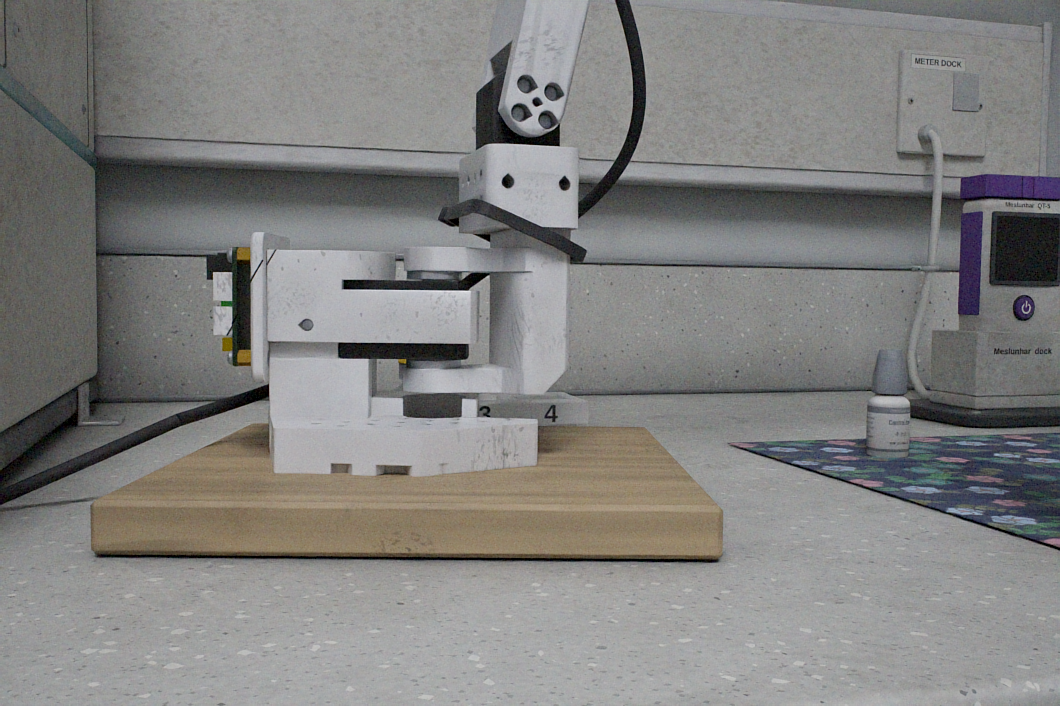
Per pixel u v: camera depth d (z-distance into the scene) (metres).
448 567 0.293
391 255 0.379
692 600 0.264
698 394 0.813
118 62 0.672
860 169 0.821
